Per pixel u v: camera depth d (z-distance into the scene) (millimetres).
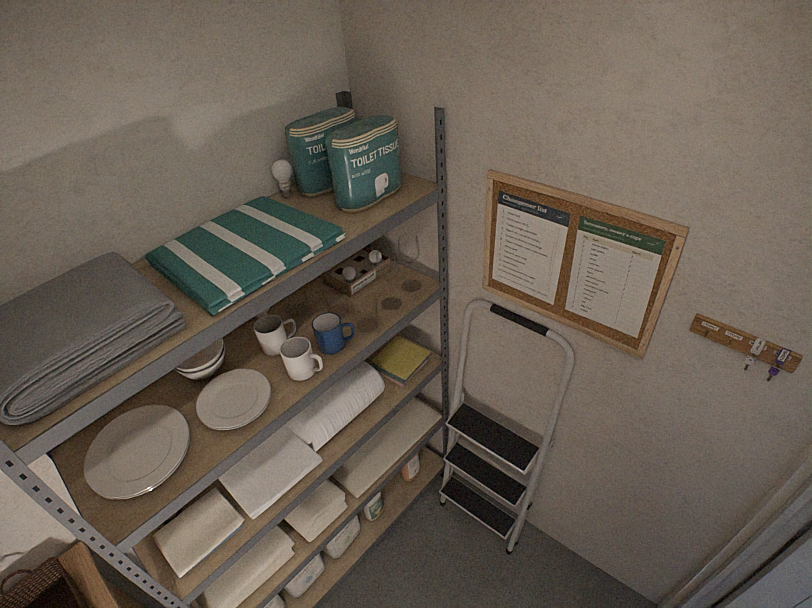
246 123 1206
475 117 1179
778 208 814
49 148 873
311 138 1214
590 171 1046
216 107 1125
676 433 1257
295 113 1311
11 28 736
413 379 1706
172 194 1126
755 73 730
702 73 789
